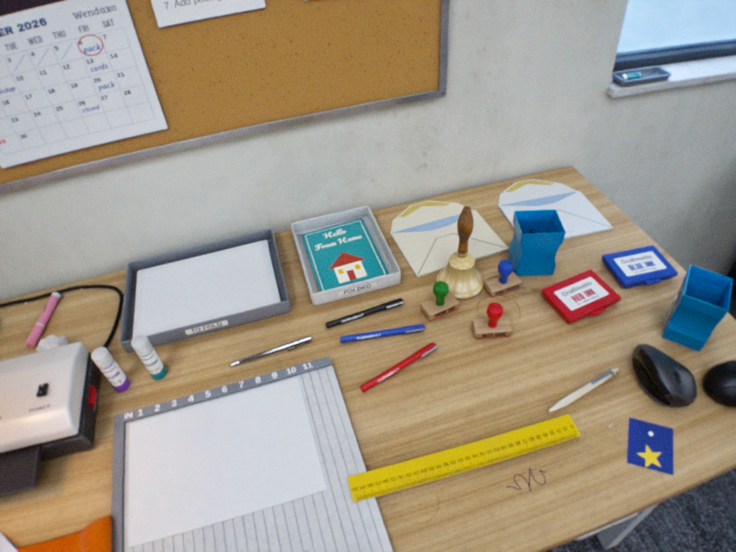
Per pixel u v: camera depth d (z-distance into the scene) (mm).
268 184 935
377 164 975
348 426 667
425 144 975
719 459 596
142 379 755
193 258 937
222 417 687
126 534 573
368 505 588
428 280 871
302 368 735
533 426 645
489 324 763
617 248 898
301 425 671
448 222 983
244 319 817
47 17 630
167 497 605
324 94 835
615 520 569
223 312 830
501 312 735
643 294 812
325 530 568
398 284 869
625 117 1072
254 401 703
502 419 668
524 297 827
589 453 622
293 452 643
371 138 932
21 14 616
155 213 904
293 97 823
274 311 825
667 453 610
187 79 752
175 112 781
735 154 1269
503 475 611
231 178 903
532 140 1043
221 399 709
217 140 830
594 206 993
